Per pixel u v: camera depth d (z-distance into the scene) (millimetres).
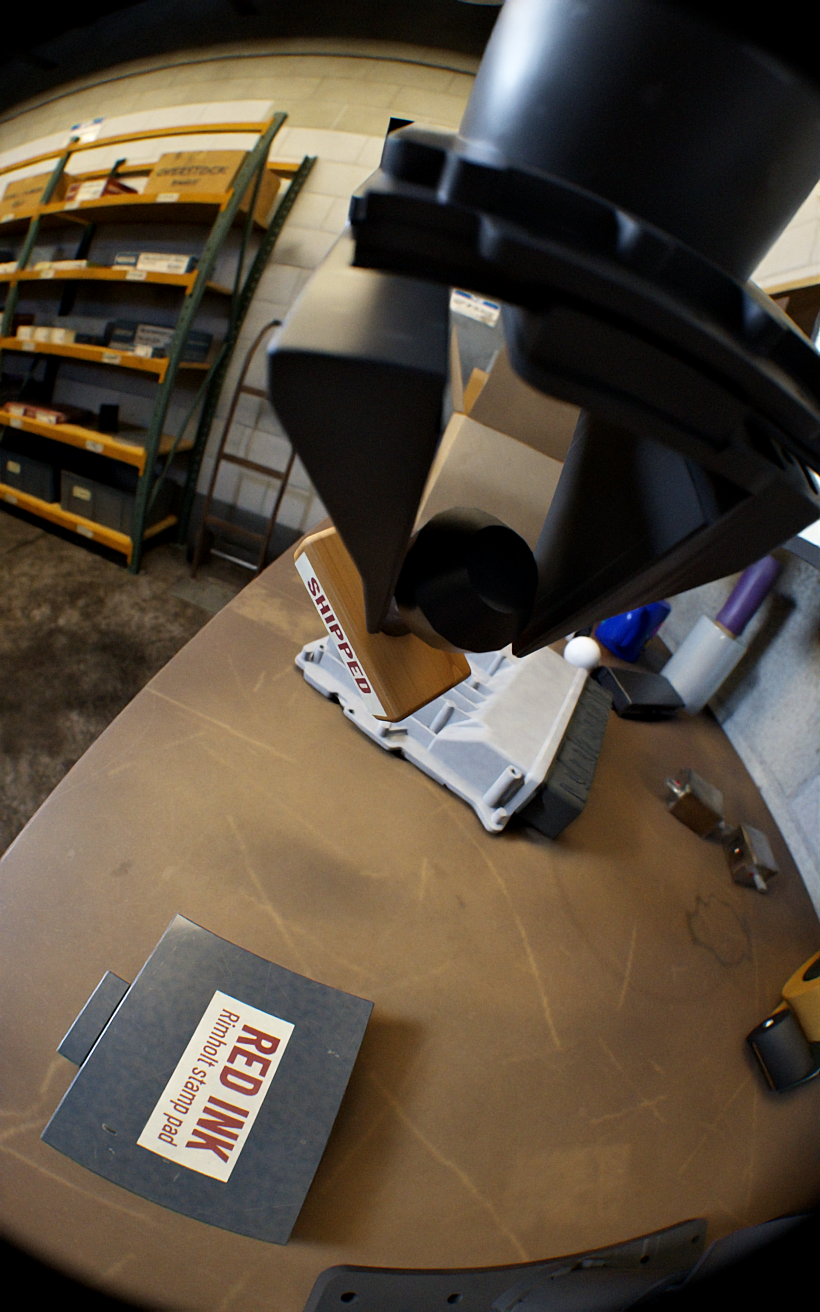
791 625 489
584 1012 161
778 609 525
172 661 268
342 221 1336
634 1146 89
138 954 126
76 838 152
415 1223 58
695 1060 133
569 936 202
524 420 574
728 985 183
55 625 1373
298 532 2112
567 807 240
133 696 1302
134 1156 51
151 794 189
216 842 184
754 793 426
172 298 1561
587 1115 108
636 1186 66
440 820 247
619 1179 72
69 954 111
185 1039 96
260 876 179
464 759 268
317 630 362
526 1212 62
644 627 568
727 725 566
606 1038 148
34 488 1720
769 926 238
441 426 51
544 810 249
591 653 462
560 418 552
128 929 132
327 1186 69
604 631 611
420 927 185
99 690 1253
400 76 822
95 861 148
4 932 101
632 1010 164
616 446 82
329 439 53
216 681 270
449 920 193
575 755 278
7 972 90
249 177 938
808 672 433
